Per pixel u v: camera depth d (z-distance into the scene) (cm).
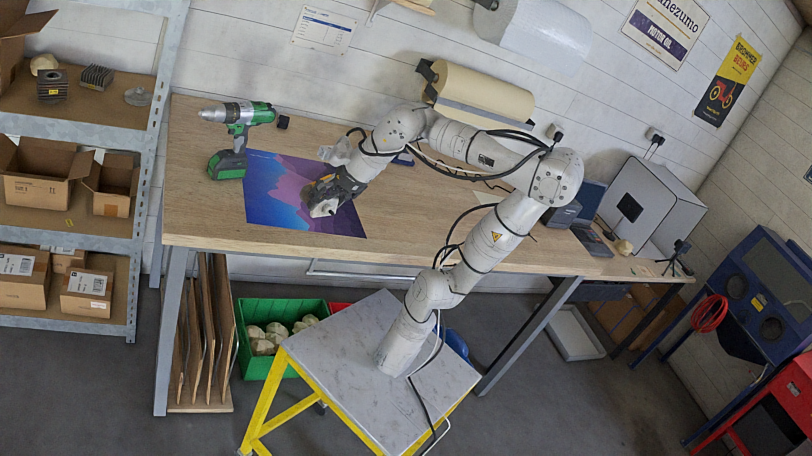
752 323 236.2
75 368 151.1
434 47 183.1
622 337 318.5
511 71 202.9
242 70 161.9
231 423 167.4
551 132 230.6
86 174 134.3
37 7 117.6
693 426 280.9
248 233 118.4
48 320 149.0
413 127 94.2
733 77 259.0
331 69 174.4
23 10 109.9
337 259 131.1
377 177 169.0
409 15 170.7
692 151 292.1
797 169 259.2
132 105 129.8
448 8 173.9
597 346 307.2
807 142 253.5
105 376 155.7
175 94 156.1
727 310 252.0
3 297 138.8
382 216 150.7
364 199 154.1
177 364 157.1
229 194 127.1
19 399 130.4
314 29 161.6
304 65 169.5
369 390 120.0
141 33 138.7
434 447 197.8
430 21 175.2
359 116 192.1
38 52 126.2
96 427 138.9
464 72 178.7
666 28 215.1
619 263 232.2
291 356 119.5
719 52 240.1
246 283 227.2
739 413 234.7
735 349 253.4
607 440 241.2
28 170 137.8
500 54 195.4
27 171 137.9
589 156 257.1
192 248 116.4
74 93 121.3
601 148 256.4
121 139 121.3
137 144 124.3
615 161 268.2
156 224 182.1
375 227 144.4
